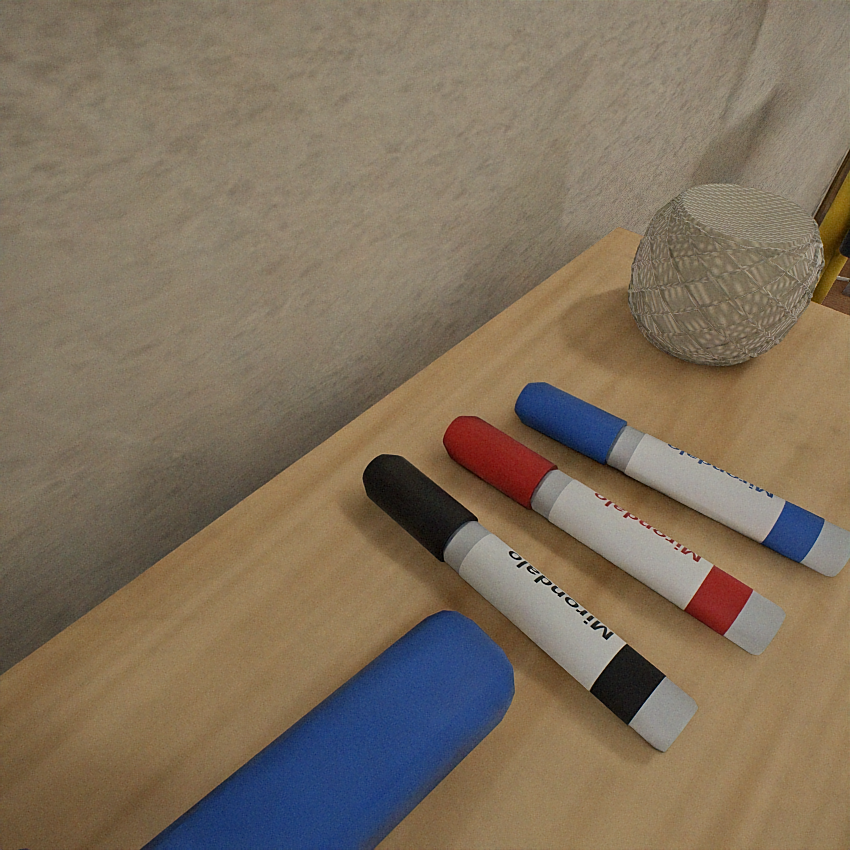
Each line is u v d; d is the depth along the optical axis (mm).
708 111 576
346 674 219
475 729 175
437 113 293
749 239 301
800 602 249
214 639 225
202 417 271
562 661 215
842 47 858
